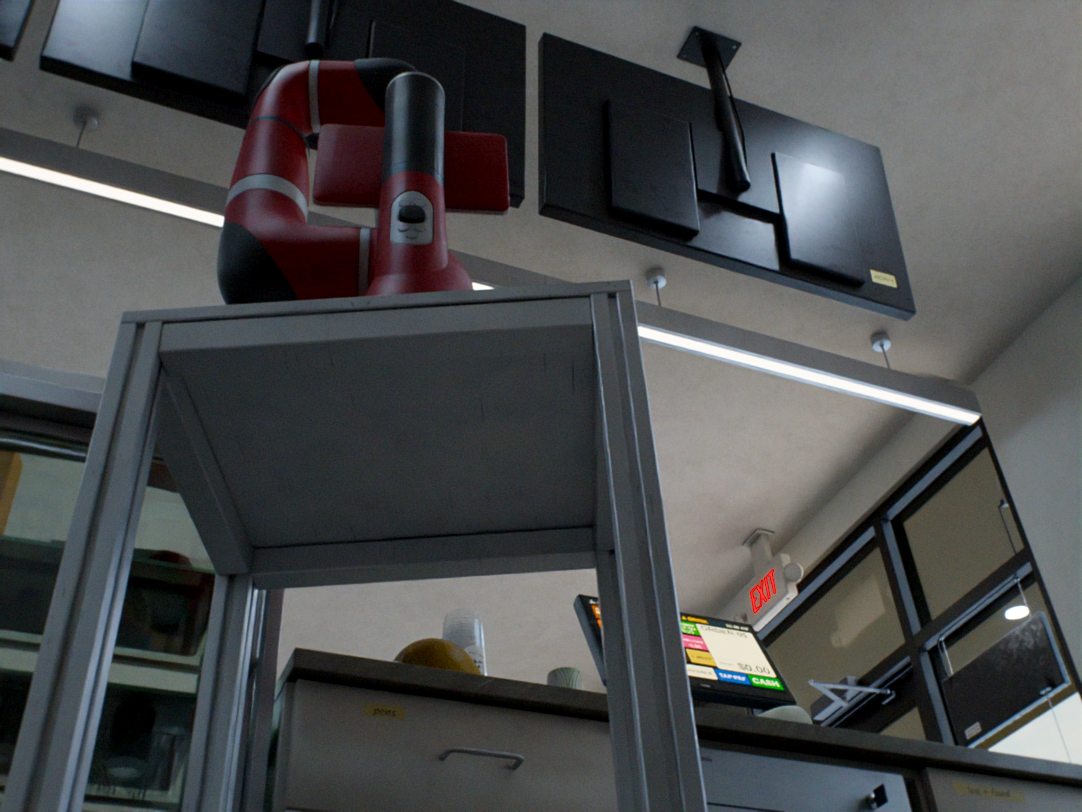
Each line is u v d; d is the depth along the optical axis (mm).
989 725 3857
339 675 1557
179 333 1094
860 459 4688
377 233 1464
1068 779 1963
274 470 1284
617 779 1196
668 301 3832
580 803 1598
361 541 1396
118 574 954
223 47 2361
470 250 3738
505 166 1615
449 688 1605
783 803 1732
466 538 1390
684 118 2880
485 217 3522
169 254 3683
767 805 1719
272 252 1457
